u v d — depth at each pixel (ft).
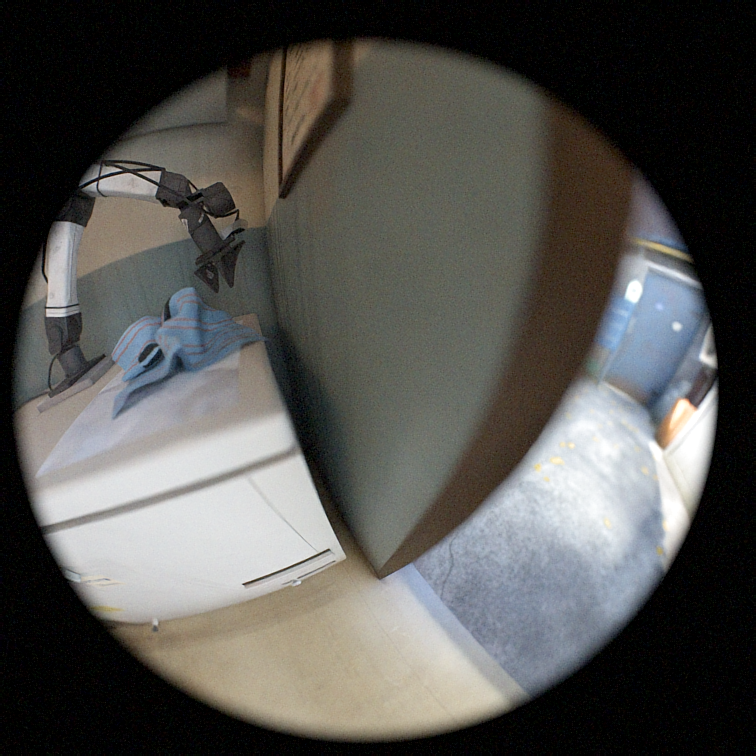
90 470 0.231
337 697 0.628
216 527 0.553
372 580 1.851
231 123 0.672
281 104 0.357
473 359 0.239
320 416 1.312
